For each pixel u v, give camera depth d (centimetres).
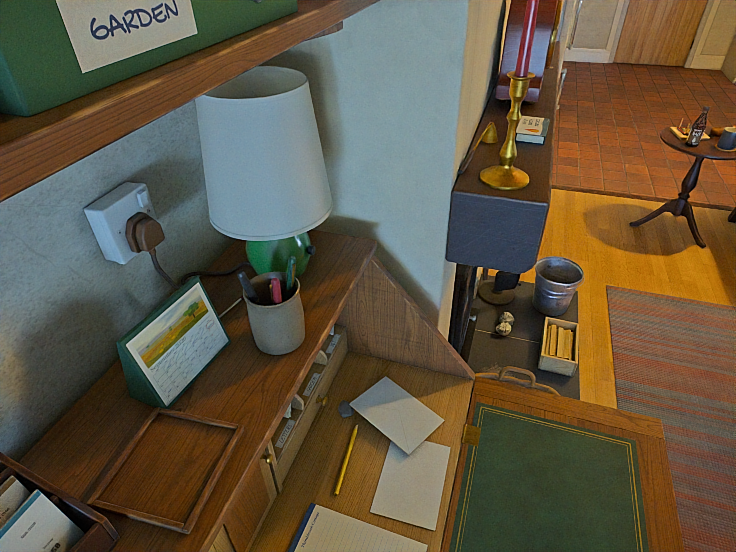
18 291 56.5
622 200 319.8
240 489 55.5
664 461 89.7
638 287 248.0
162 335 61.8
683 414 186.0
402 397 101.3
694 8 532.6
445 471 88.6
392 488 86.1
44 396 62.4
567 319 229.2
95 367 69.7
